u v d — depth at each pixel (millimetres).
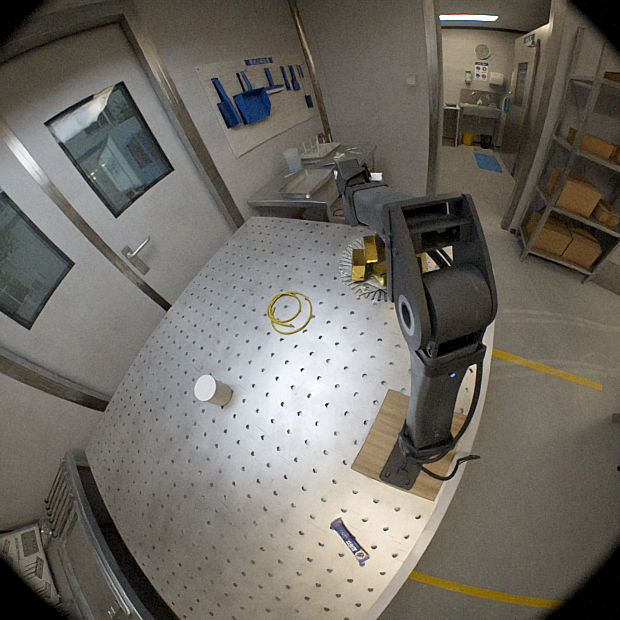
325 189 1046
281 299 694
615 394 453
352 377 493
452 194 139
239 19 581
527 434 676
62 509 304
